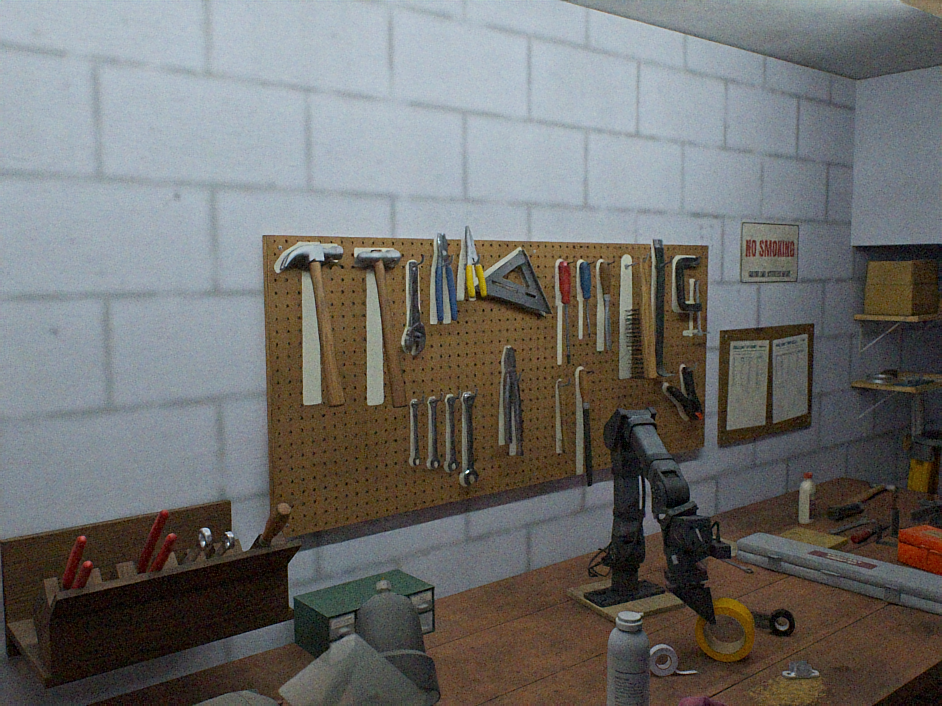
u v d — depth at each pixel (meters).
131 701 1.555
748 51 2.672
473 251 1.977
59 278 1.474
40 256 1.453
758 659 1.709
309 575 1.823
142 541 1.577
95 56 1.486
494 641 1.798
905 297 3.058
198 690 1.594
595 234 2.299
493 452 2.092
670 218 2.491
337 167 1.797
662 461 1.788
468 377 2.026
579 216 2.256
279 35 1.695
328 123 1.776
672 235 2.502
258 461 1.731
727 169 2.647
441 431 1.987
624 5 2.202
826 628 1.854
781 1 2.176
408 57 1.888
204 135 1.615
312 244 1.720
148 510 1.598
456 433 2.015
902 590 1.973
